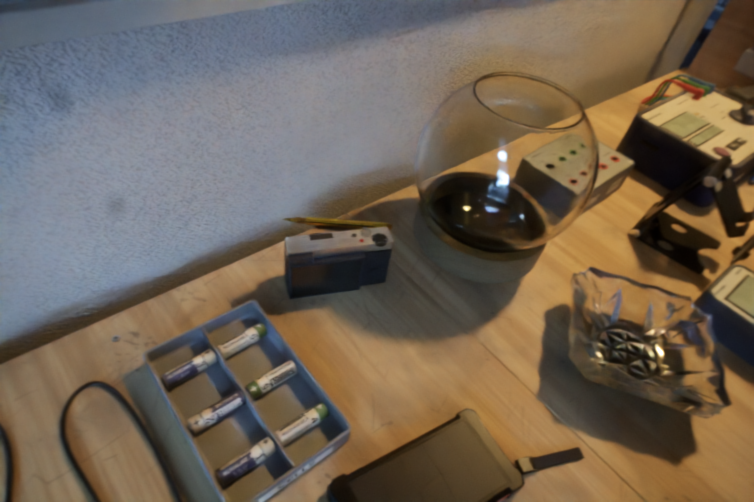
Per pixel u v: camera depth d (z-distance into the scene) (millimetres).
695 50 2778
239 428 432
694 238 690
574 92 971
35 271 474
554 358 527
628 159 732
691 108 815
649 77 1176
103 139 435
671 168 756
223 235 605
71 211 459
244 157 548
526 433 464
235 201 582
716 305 553
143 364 467
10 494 377
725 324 554
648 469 454
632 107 954
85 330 485
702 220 728
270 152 568
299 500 401
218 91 477
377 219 646
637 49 1032
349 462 427
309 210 680
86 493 387
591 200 686
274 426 437
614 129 885
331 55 536
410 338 523
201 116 482
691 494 443
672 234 690
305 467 407
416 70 638
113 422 427
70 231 471
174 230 551
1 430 408
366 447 437
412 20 578
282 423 439
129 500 387
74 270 501
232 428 431
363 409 462
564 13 772
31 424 418
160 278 583
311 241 510
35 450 404
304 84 537
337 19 511
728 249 688
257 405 448
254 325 506
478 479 412
